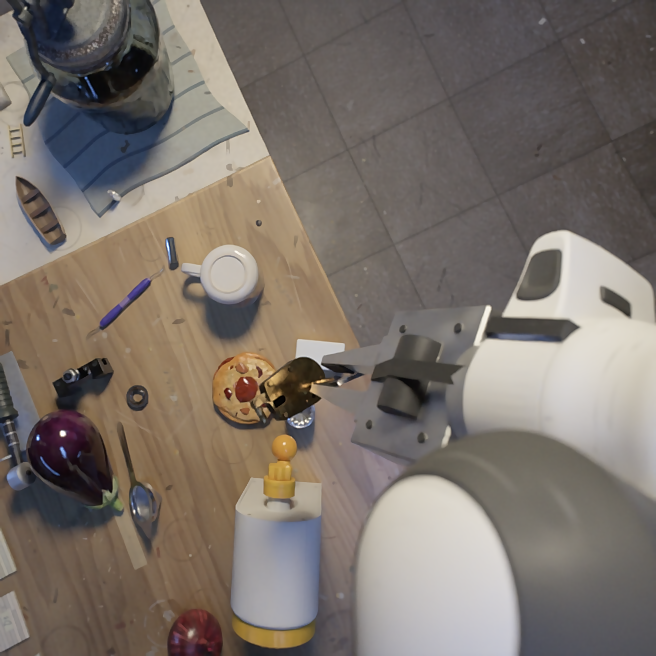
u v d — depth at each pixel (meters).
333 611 0.849
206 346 0.895
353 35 1.718
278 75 1.735
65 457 0.793
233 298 0.808
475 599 0.148
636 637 0.135
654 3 1.634
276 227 0.895
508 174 1.644
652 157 1.608
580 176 1.623
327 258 1.684
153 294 0.909
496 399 0.281
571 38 1.651
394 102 1.692
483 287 1.631
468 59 1.677
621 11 1.642
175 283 0.907
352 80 1.710
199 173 0.935
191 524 0.879
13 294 0.934
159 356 0.902
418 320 0.398
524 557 0.147
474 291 1.633
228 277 0.810
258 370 0.860
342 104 1.709
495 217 1.640
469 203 1.650
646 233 1.596
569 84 1.643
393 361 0.373
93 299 0.920
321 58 1.724
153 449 0.893
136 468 0.894
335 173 1.698
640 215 1.601
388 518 0.182
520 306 0.305
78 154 0.958
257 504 0.729
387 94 1.696
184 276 0.906
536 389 0.263
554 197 1.627
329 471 0.862
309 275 0.884
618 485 0.159
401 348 0.374
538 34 1.661
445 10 1.693
